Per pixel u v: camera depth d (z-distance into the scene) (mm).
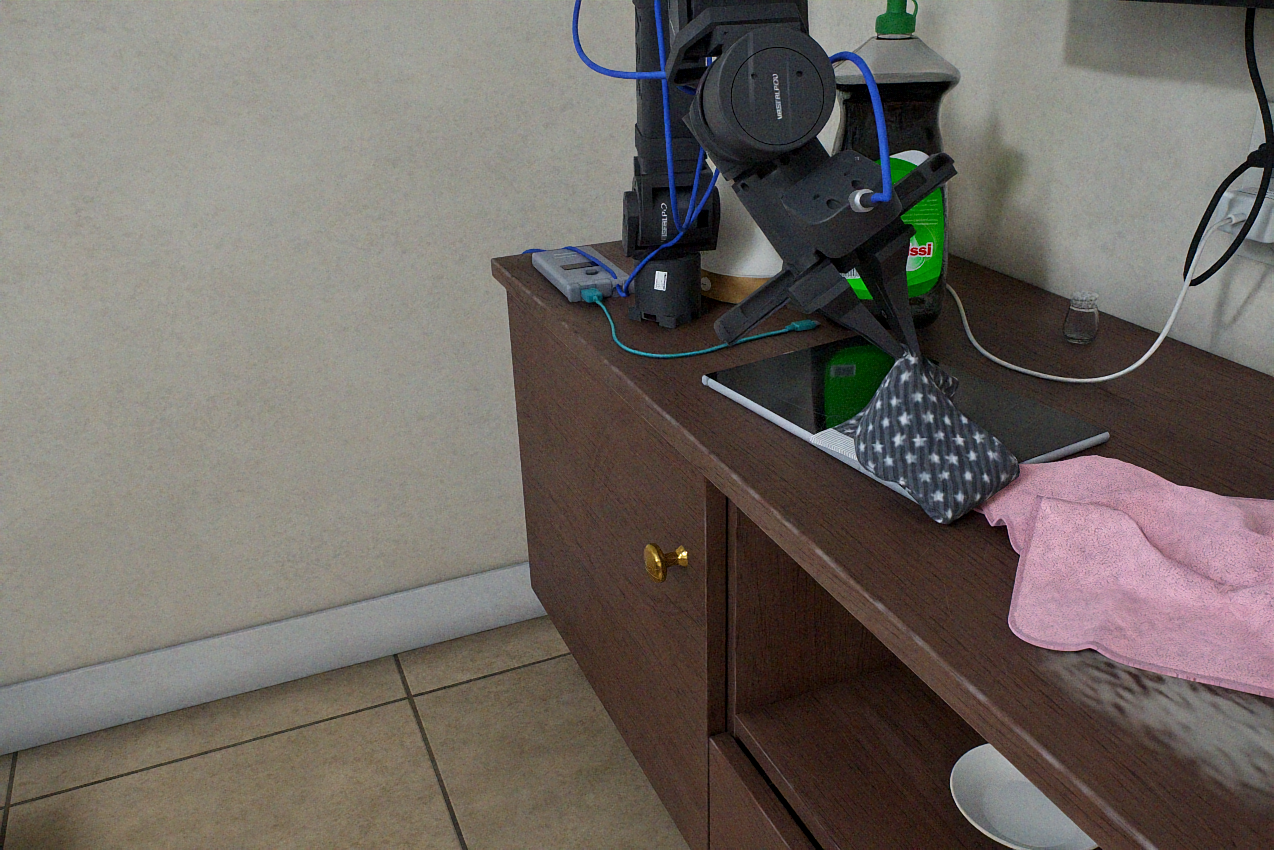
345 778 1252
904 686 900
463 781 1241
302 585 1384
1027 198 1051
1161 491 620
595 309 1033
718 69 551
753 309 656
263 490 1317
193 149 1149
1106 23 925
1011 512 649
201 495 1290
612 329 972
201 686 1372
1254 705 491
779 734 851
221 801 1224
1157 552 568
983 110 1085
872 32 1230
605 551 1051
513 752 1282
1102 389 822
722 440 762
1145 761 461
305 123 1182
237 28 1122
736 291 1019
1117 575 579
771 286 654
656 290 970
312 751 1295
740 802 843
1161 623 545
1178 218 894
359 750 1294
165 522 1285
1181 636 535
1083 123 969
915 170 649
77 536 1252
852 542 631
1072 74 970
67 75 1080
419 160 1243
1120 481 656
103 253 1152
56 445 1206
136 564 1291
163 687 1352
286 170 1192
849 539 634
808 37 549
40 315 1151
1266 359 843
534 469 1250
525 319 1165
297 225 1218
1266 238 779
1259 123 806
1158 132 896
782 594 846
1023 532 618
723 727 890
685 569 860
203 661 1360
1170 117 883
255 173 1181
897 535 637
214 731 1334
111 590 1291
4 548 1225
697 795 934
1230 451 721
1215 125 846
